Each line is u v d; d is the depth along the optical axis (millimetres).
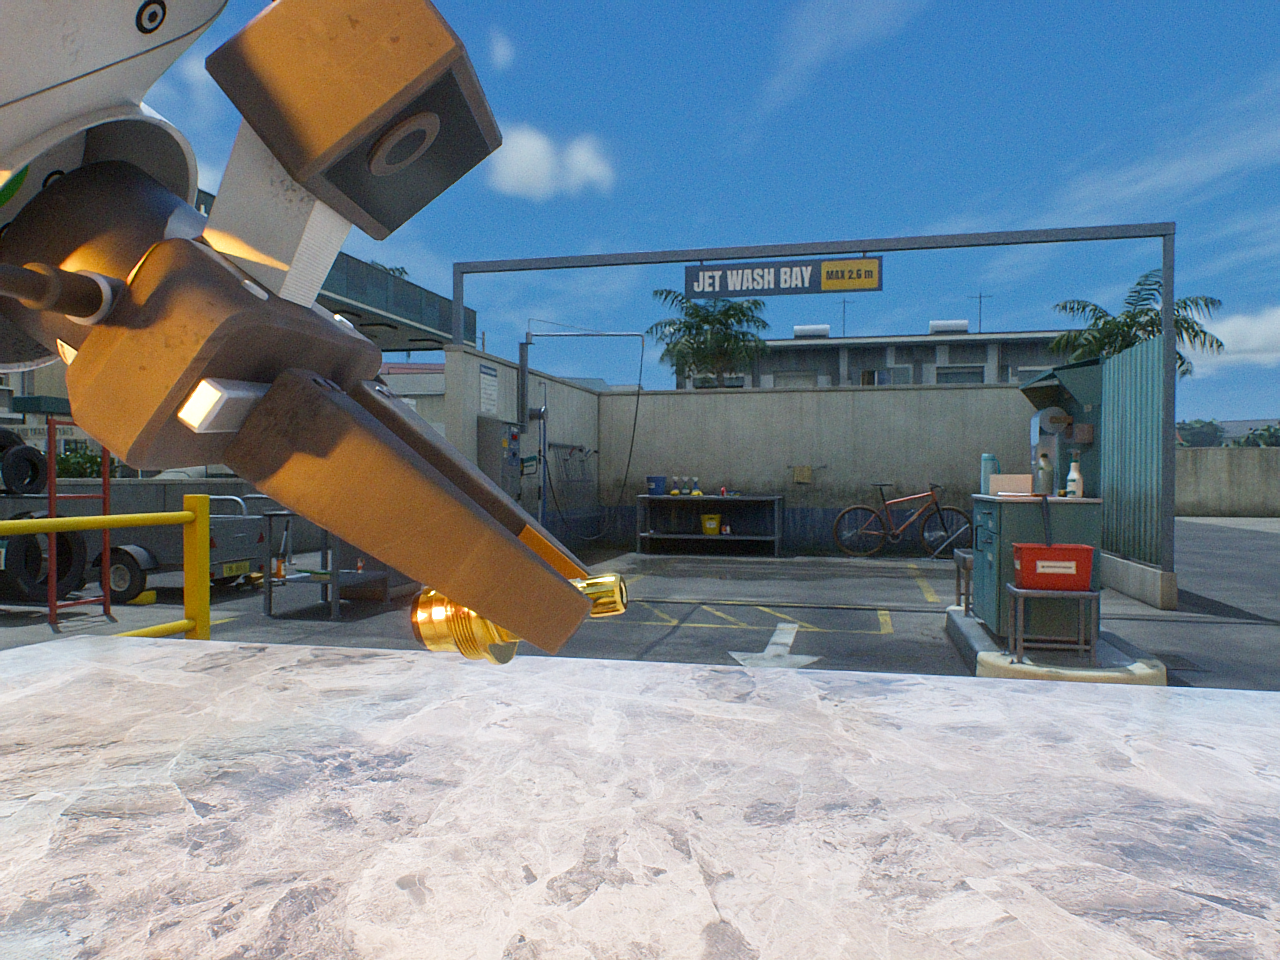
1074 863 406
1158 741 595
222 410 175
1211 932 344
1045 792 498
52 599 6238
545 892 376
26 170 231
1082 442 4658
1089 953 329
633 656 5194
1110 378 8598
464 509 199
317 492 192
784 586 8546
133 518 3377
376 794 491
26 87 177
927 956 326
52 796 486
